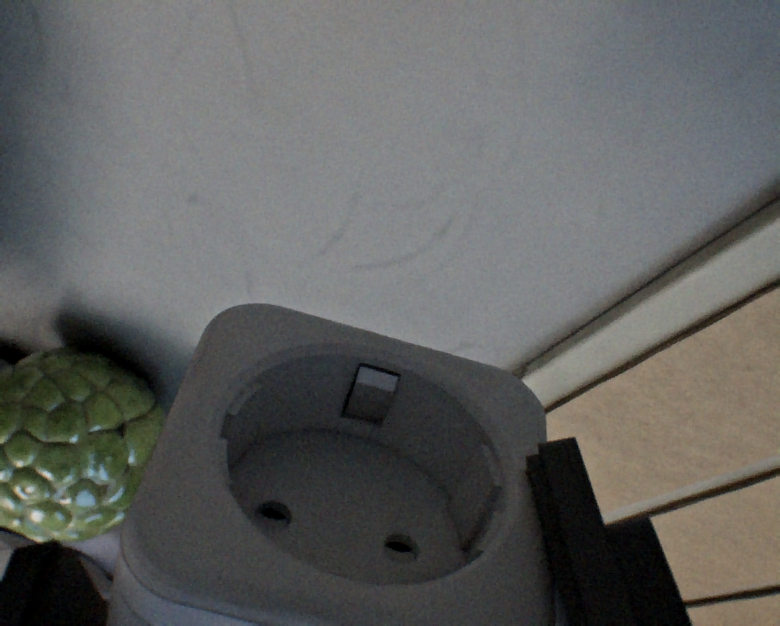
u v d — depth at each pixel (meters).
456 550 0.136
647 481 0.291
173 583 0.101
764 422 0.242
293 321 0.138
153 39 0.223
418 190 0.234
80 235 0.317
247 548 0.106
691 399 0.245
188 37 0.218
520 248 0.238
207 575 0.102
